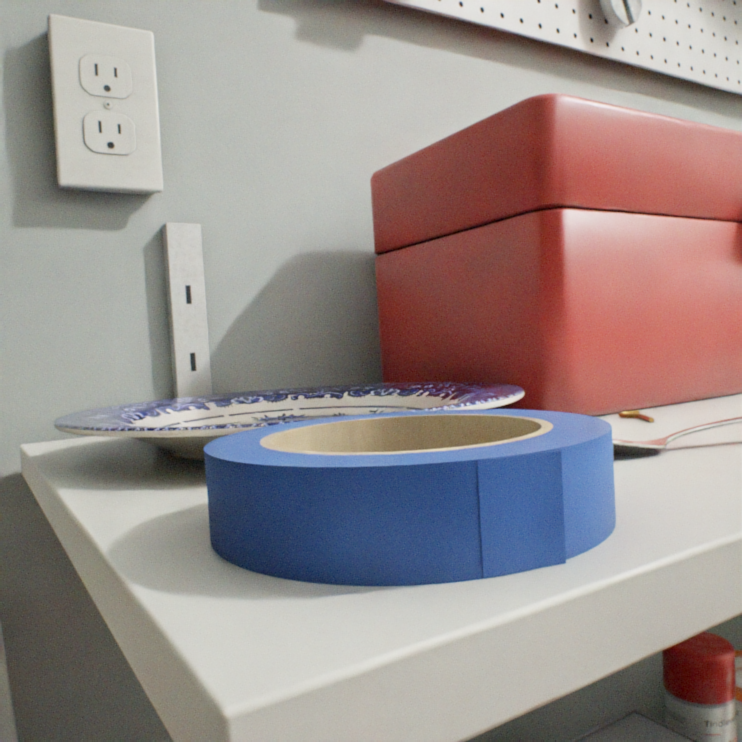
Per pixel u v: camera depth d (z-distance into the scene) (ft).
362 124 1.940
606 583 0.440
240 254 1.750
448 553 0.452
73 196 1.541
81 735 1.549
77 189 1.532
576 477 0.493
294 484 0.472
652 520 0.572
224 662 0.354
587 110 1.287
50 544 1.516
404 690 0.356
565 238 1.258
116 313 1.591
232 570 0.508
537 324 1.285
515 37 2.248
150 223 1.631
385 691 0.350
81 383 1.551
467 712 0.378
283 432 0.676
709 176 1.493
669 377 1.417
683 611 0.482
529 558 0.466
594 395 1.296
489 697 0.387
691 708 2.050
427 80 2.060
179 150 1.667
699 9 2.669
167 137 1.652
